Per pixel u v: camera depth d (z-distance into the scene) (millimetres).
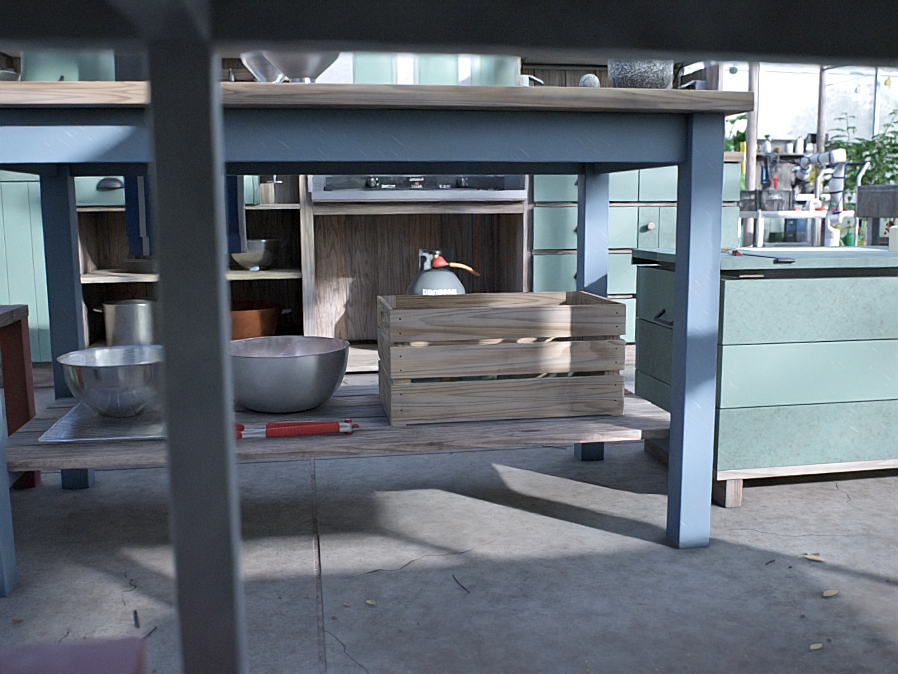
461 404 1792
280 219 3932
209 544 419
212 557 420
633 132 1594
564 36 413
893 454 1981
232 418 433
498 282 4085
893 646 1312
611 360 1832
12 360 2061
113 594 1520
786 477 2154
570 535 1789
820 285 1888
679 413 1688
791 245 9729
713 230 1624
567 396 1827
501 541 1761
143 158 1459
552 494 2048
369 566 1641
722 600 1482
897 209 4371
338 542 1761
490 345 1784
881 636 1344
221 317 405
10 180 3175
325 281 4005
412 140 1529
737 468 1918
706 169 1605
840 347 1918
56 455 1574
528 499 2014
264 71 3231
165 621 1420
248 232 3916
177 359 404
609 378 1837
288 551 1715
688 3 421
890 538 1745
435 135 1535
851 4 435
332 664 1285
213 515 417
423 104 1466
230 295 3943
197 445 411
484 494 2052
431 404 1781
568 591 1527
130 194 2159
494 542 1756
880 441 1970
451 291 3688
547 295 2090
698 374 1661
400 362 1758
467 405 1794
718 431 1899
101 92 1378
